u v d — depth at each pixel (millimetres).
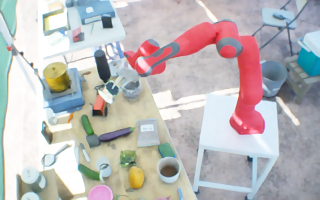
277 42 3369
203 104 2775
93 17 2464
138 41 3471
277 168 2284
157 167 1388
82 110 1754
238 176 2262
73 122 1696
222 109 1765
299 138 2461
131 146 1571
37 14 3917
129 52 1498
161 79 3023
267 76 2891
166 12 3879
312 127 2530
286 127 2548
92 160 1521
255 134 1632
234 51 1172
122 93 1832
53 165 1500
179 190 1368
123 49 3383
